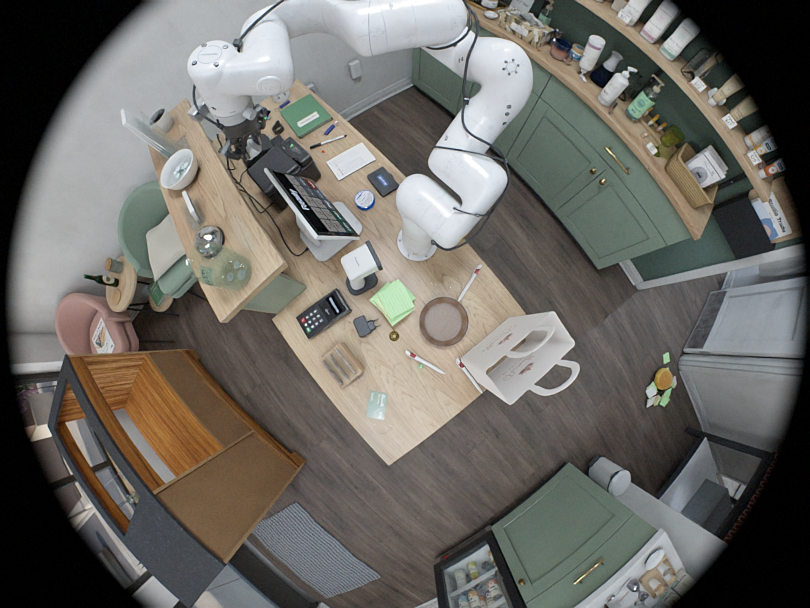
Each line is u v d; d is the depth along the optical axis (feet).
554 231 5.194
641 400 4.778
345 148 2.692
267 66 0.743
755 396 2.763
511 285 5.058
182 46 1.869
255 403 4.774
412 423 2.382
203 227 1.635
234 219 1.778
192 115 0.981
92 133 1.760
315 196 2.046
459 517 4.524
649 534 1.910
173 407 3.388
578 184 3.852
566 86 2.659
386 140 5.410
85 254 2.810
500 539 3.738
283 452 4.370
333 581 4.249
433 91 5.021
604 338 4.945
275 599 3.581
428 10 0.693
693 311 5.021
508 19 2.439
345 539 4.440
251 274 1.730
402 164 5.336
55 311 2.731
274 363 4.870
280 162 2.219
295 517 4.469
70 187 1.933
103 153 2.086
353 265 1.924
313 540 4.402
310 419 4.757
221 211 1.787
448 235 1.562
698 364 4.201
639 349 4.915
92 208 2.465
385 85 5.210
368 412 2.387
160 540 1.666
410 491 4.601
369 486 4.609
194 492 2.282
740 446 2.900
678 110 2.060
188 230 1.772
